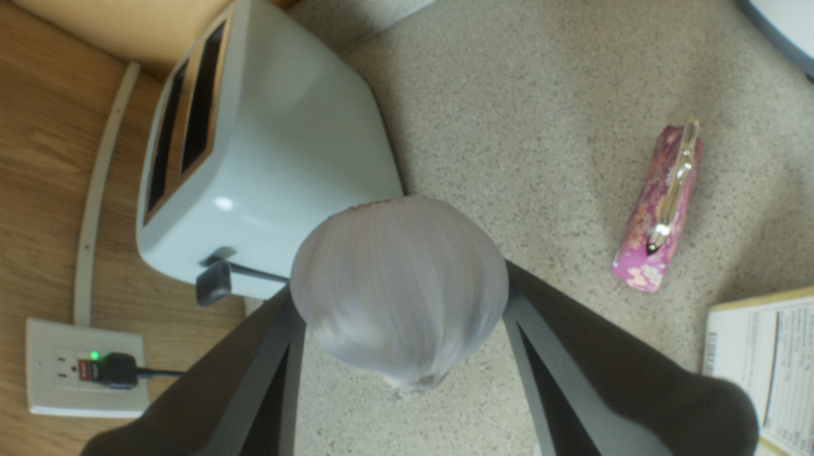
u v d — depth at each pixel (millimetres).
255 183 179
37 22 193
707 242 200
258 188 181
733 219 191
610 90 262
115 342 219
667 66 237
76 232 241
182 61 274
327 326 69
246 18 215
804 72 152
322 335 71
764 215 175
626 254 200
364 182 261
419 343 67
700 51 220
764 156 179
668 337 202
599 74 270
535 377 75
